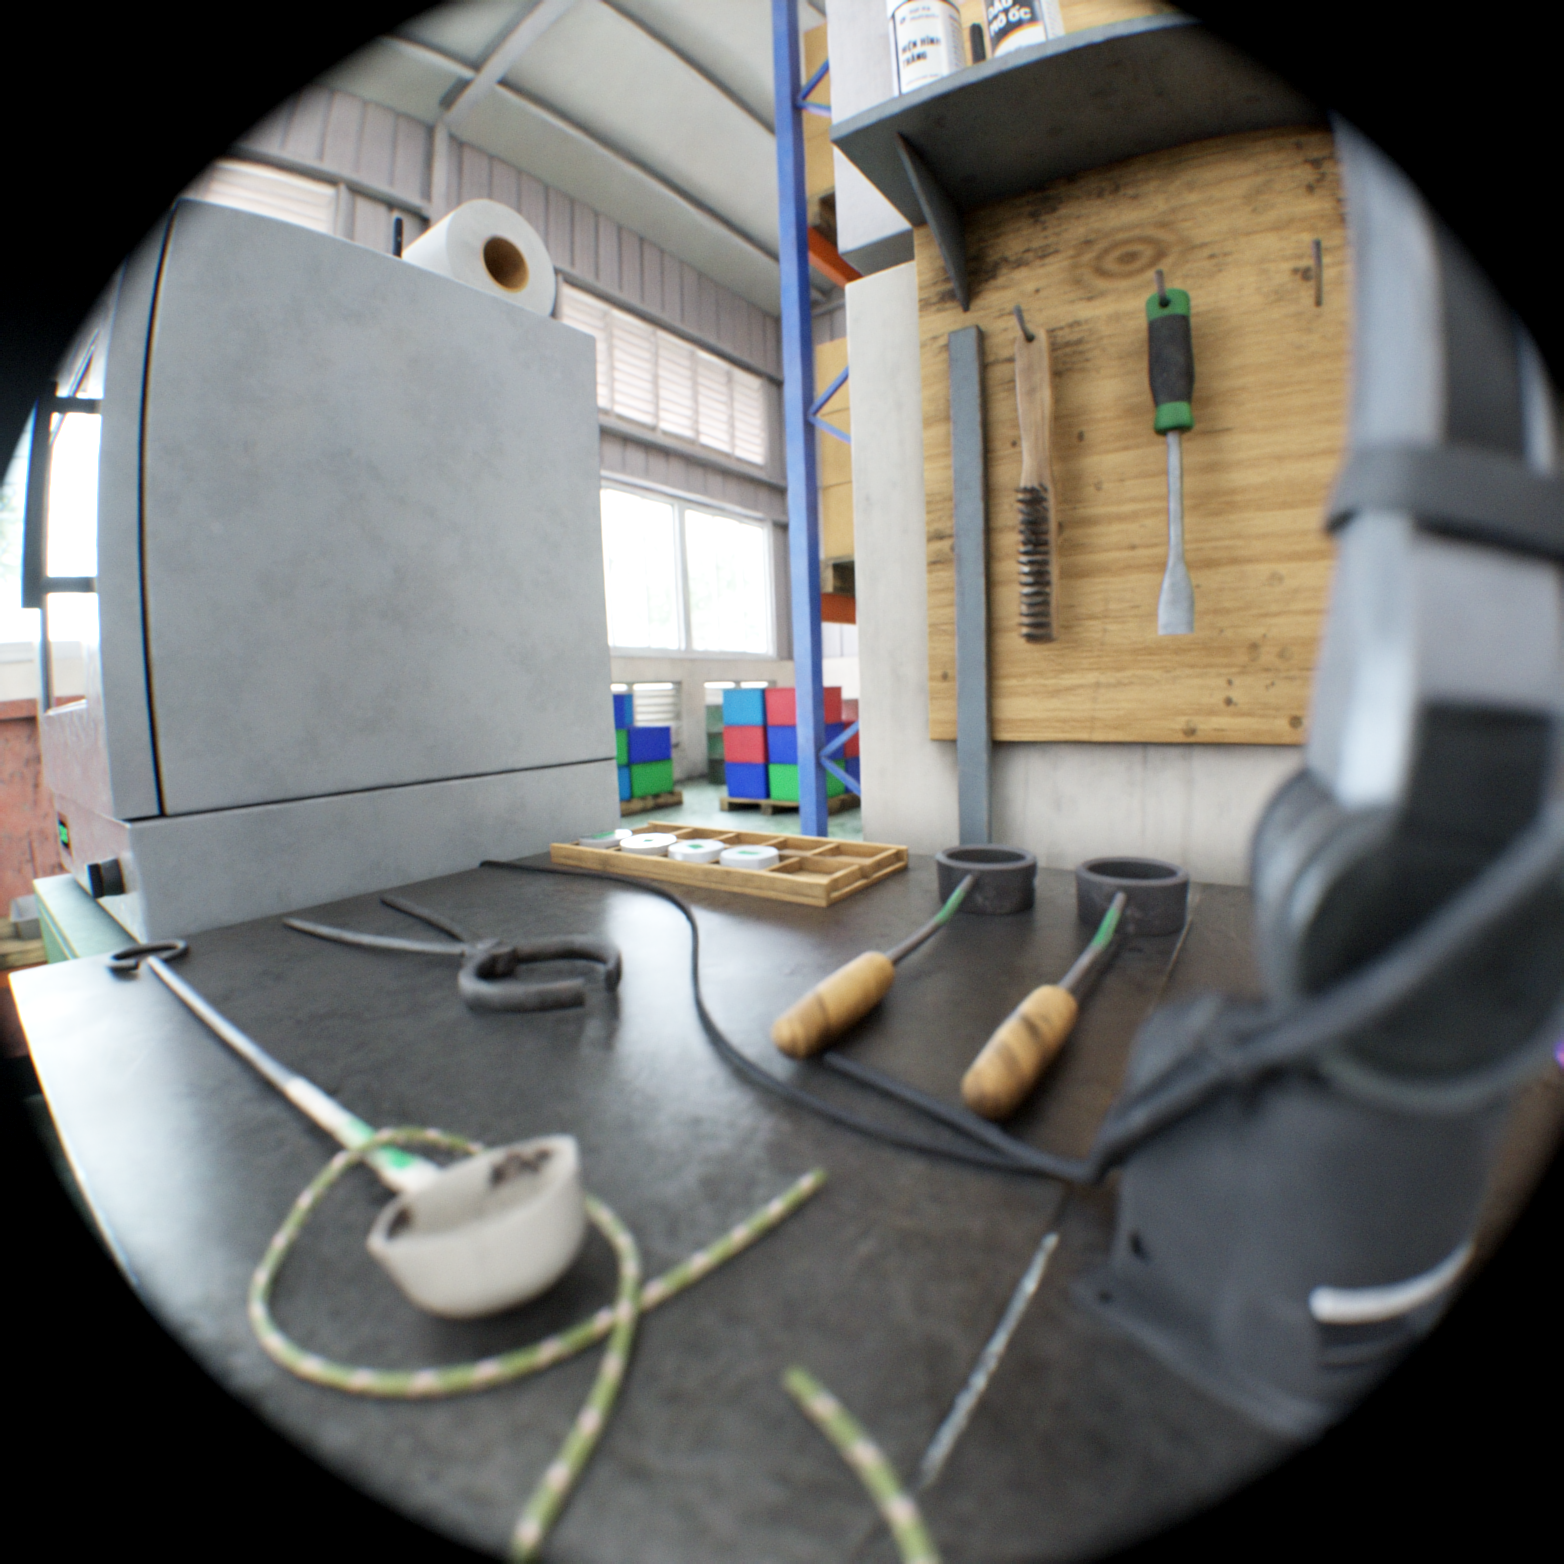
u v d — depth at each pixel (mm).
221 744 610
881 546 750
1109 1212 229
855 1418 160
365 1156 245
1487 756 112
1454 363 118
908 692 751
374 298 694
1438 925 108
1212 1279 170
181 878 584
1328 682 160
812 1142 278
